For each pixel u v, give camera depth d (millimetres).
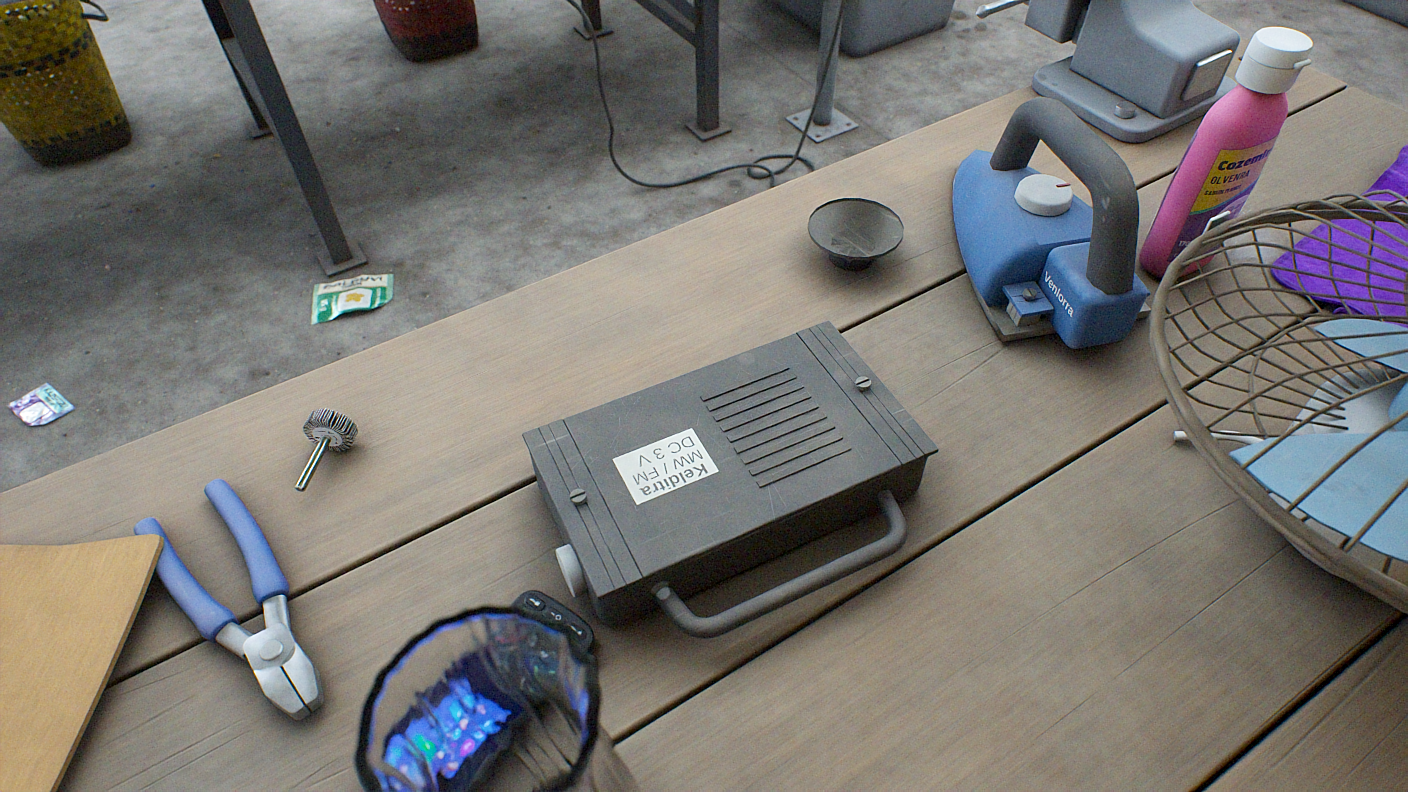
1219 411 581
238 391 1752
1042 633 479
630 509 482
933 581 500
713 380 545
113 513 537
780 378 543
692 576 477
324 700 459
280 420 585
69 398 1744
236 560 514
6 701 454
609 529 473
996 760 435
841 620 485
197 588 488
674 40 2687
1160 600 491
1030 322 622
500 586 502
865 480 494
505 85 2521
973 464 555
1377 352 474
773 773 432
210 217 2125
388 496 543
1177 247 640
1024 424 576
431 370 613
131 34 2737
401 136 2352
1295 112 824
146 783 433
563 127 2374
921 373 607
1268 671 464
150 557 497
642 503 484
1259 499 390
